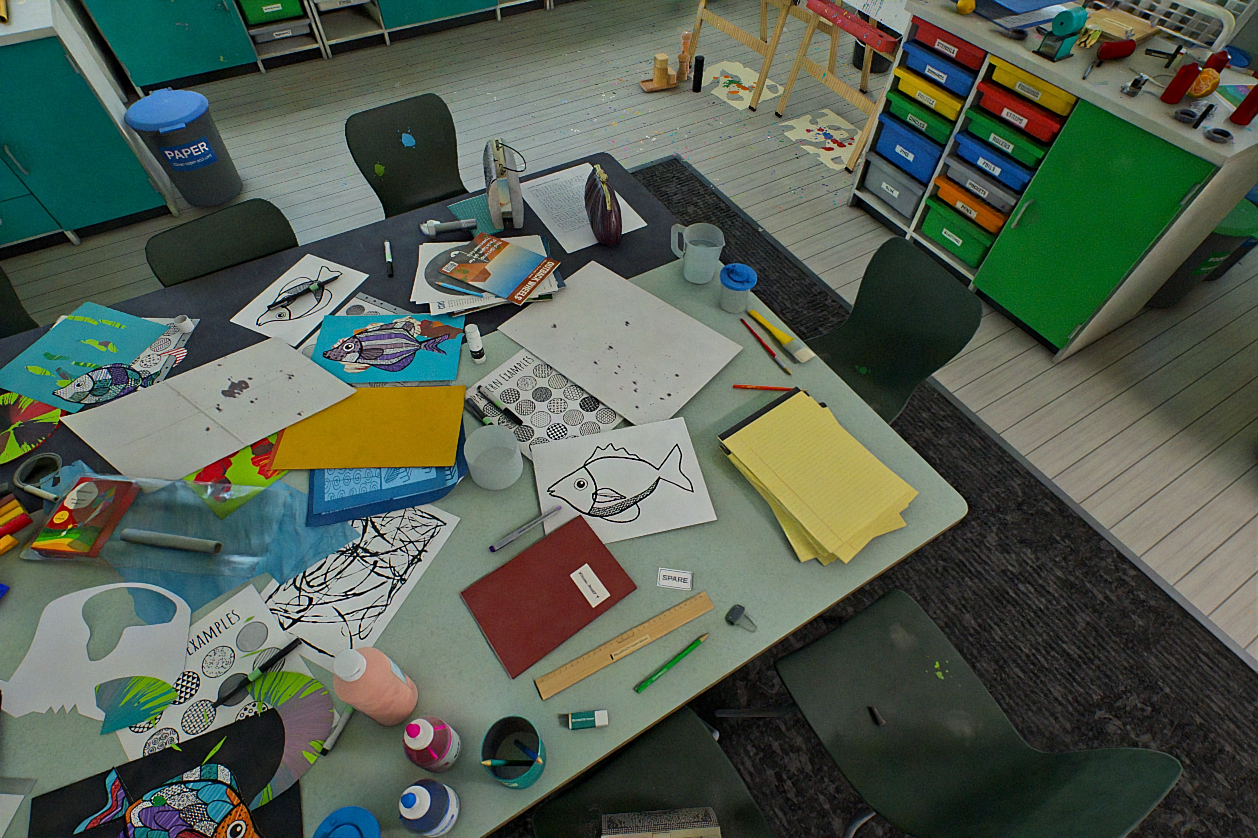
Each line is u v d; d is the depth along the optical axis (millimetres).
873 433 1271
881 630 1290
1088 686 1593
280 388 1309
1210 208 1852
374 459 1210
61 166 2336
